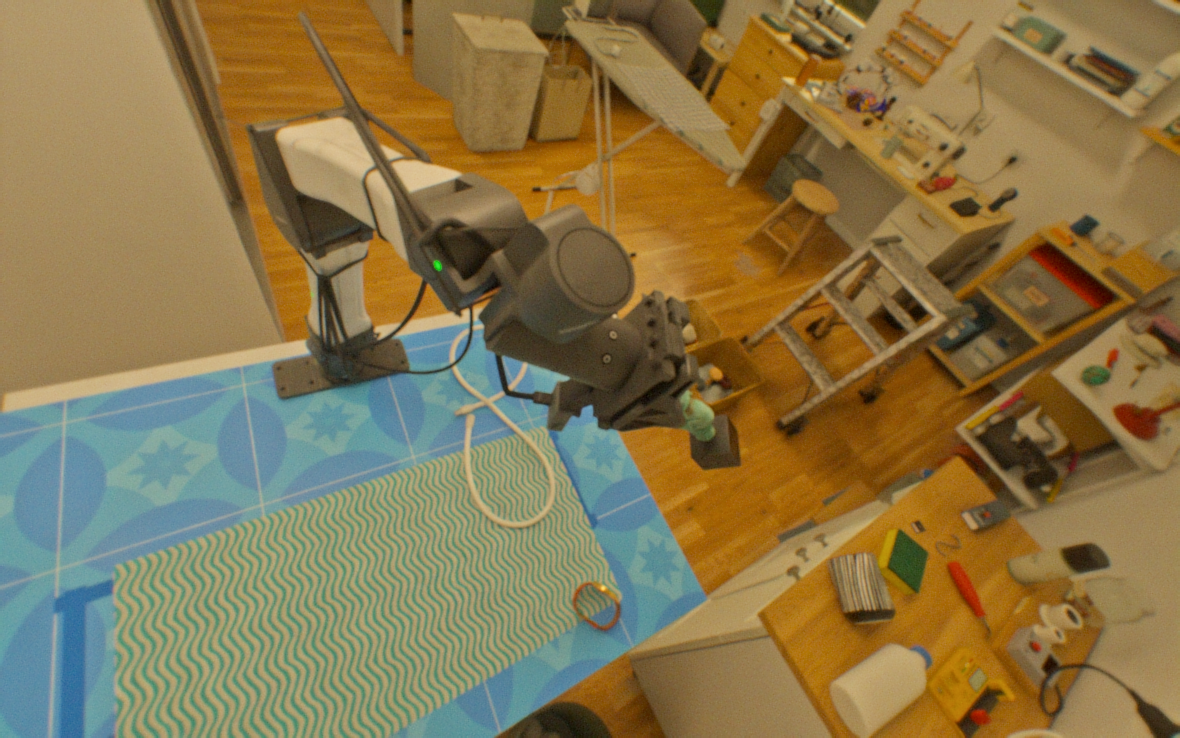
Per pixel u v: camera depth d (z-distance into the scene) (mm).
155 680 514
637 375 340
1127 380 1789
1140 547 1211
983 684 818
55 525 566
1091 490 1739
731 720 975
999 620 924
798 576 964
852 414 2378
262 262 1802
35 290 992
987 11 2480
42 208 885
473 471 747
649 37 3272
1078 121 2309
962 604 921
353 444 720
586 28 2029
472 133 2660
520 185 2693
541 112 2846
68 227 930
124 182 916
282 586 593
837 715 738
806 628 805
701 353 2135
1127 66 2109
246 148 2250
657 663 1202
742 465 2003
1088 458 2094
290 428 707
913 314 2939
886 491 2050
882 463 2241
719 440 479
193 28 2091
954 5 2585
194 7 2088
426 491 709
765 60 3143
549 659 630
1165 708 750
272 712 525
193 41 2121
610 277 266
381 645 587
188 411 680
